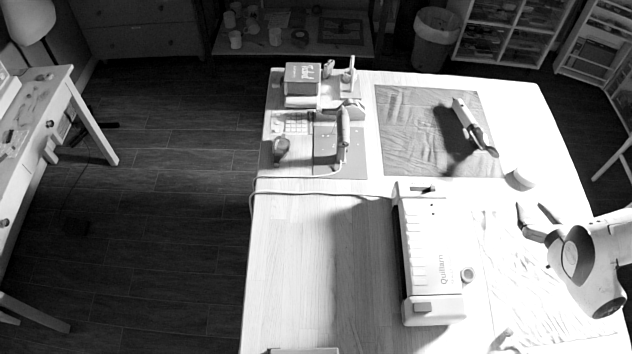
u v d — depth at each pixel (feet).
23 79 4.930
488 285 2.863
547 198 3.346
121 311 5.416
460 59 8.543
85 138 7.356
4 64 5.504
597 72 8.380
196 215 6.441
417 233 2.868
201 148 7.264
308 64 3.840
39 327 5.128
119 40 7.937
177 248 6.079
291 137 3.672
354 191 3.346
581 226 1.818
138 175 6.870
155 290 5.651
